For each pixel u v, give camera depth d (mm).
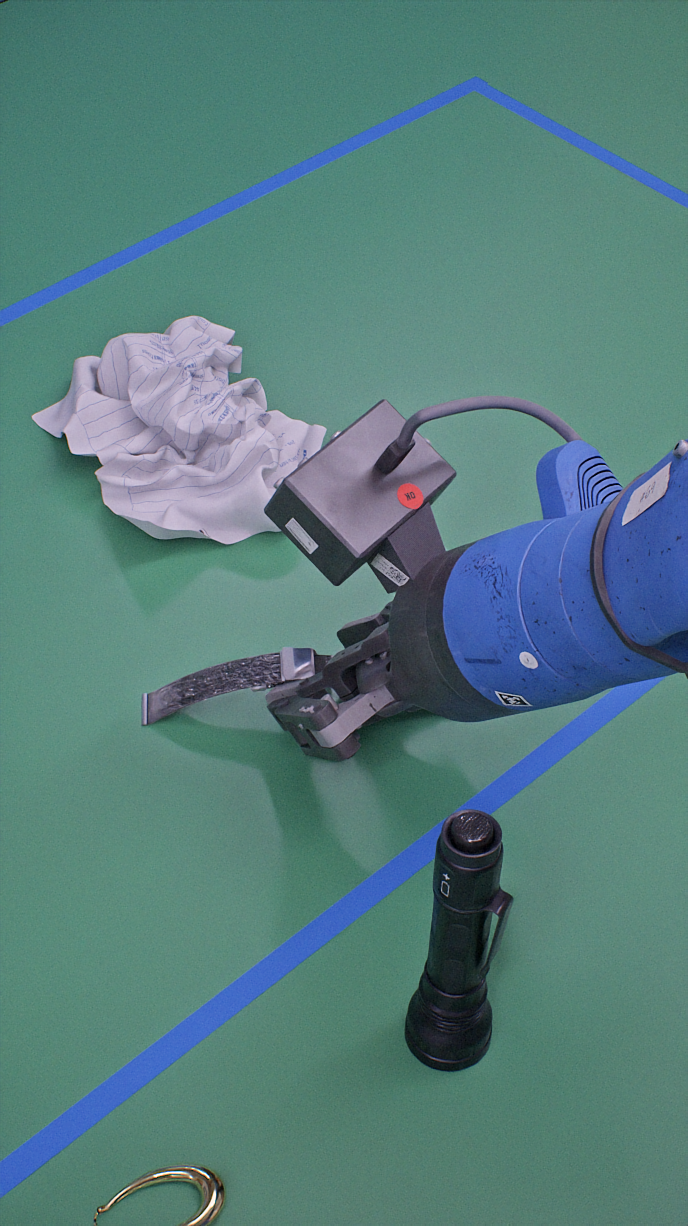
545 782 917
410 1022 800
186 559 1018
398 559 806
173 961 838
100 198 1257
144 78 1368
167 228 1235
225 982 831
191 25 1424
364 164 1297
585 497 803
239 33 1418
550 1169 773
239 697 949
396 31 1428
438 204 1266
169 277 1198
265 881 870
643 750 934
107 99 1346
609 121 1348
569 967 843
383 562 813
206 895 864
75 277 1194
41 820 891
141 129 1319
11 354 1137
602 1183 770
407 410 1113
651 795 914
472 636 762
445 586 781
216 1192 753
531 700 768
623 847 891
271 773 915
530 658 742
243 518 1020
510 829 896
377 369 1139
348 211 1257
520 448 1092
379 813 900
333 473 799
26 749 921
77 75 1367
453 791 911
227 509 1016
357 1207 759
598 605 695
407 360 1146
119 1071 798
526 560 740
